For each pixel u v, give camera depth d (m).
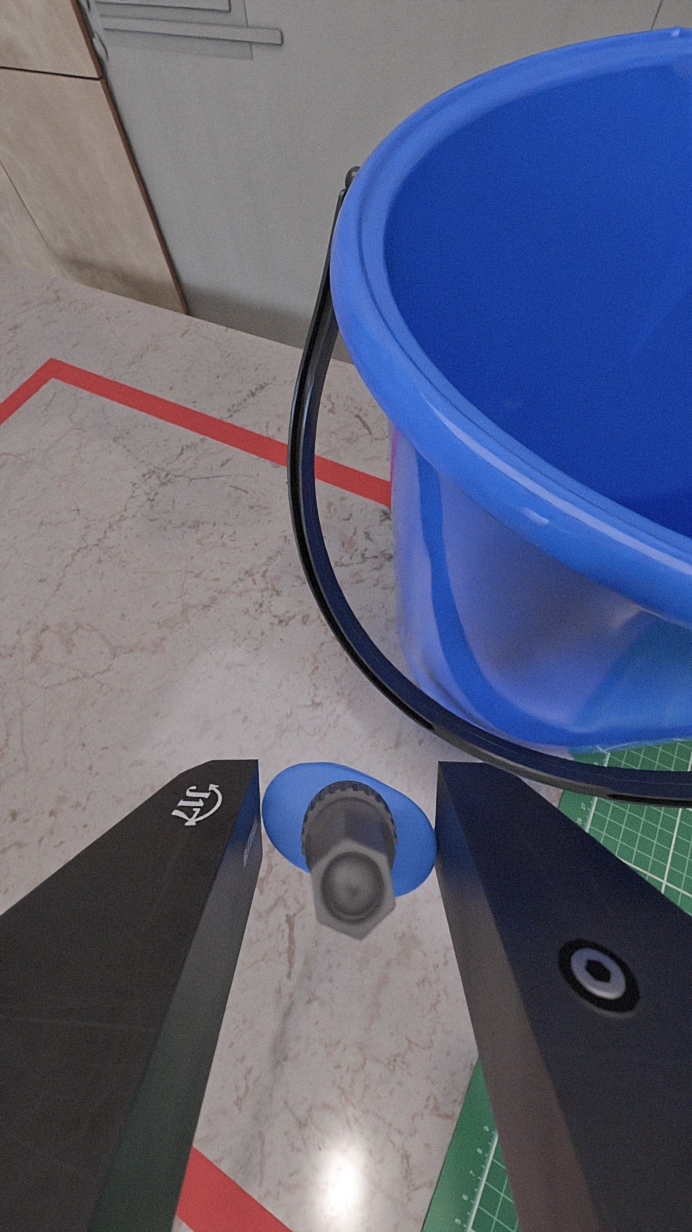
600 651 0.126
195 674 0.353
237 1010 0.264
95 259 0.658
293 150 0.428
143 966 0.052
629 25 0.278
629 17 0.276
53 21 0.421
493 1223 0.219
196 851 0.069
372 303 0.107
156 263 0.610
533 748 0.276
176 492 0.432
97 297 0.579
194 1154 0.238
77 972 0.051
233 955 0.074
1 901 0.295
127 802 0.317
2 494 0.446
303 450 0.206
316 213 0.466
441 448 0.091
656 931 0.056
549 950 0.053
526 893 0.062
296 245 0.506
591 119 0.180
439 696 0.299
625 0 0.271
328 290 0.173
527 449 0.089
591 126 0.182
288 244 0.509
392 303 0.113
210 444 0.456
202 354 0.517
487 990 0.060
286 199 0.469
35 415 0.492
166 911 0.059
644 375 0.273
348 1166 0.233
